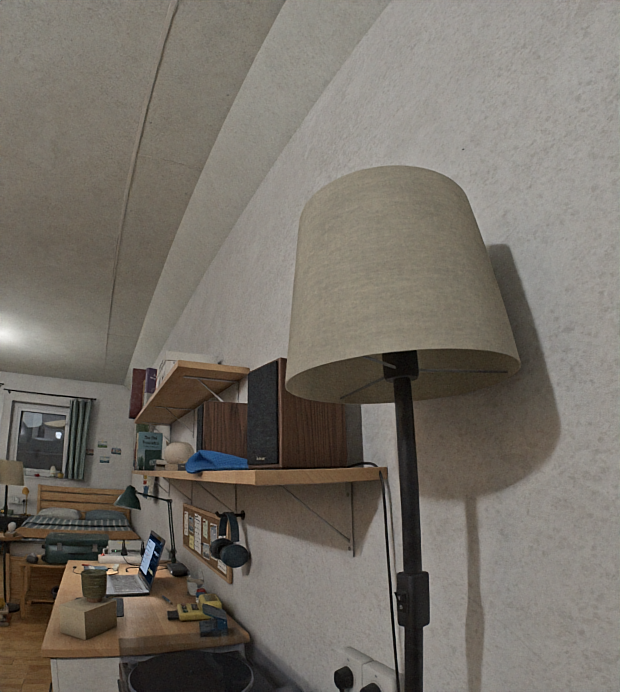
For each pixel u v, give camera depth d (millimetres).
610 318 371
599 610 320
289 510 977
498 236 522
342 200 421
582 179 407
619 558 318
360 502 729
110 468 5203
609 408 361
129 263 2365
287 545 963
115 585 1416
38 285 2550
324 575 797
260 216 1465
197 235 1999
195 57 1112
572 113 415
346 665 632
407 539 399
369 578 668
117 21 948
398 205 393
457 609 488
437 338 334
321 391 556
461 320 344
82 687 800
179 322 2792
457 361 547
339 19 918
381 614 622
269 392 677
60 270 2379
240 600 1204
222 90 1251
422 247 371
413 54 726
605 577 326
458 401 558
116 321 3264
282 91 1178
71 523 3976
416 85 712
